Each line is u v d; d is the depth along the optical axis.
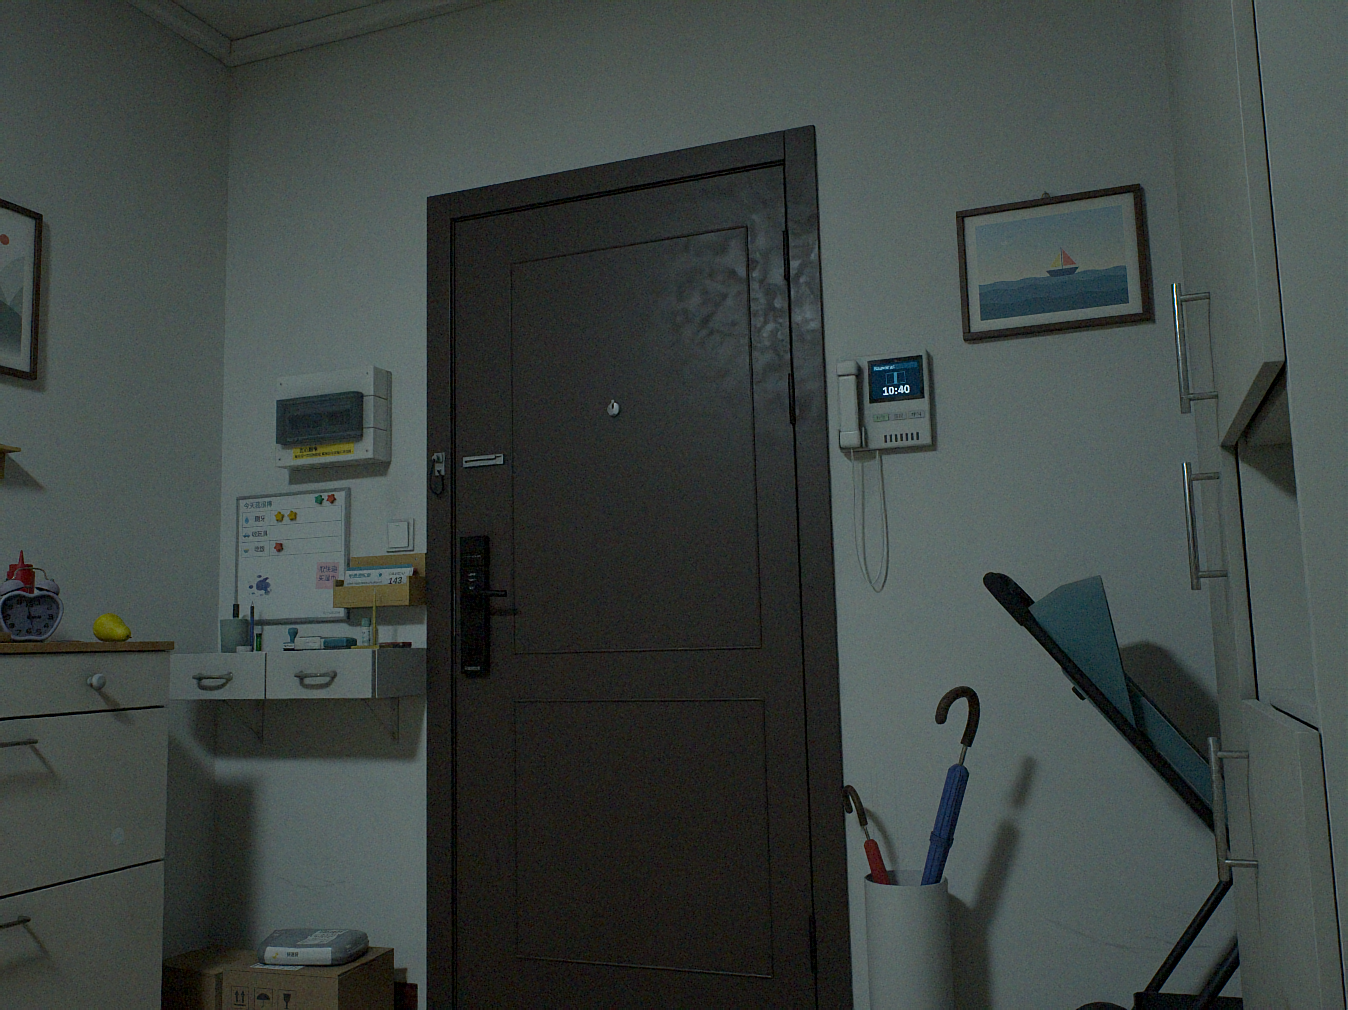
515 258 3.050
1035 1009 2.406
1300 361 1.001
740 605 2.728
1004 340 2.572
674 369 2.852
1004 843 2.462
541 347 2.994
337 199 3.282
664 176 2.904
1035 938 2.421
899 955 2.299
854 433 2.607
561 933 2.804
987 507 2.547
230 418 3.339
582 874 2.800
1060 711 2.449
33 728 2.349
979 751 2.500
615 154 2.975
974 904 2.471
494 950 2.863
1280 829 1.130
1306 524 0.986
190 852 3.123
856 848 2.572
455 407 3.070
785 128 2.813
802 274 2.746
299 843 3.102
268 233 3.360
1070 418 2.504
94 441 2.920
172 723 3.095
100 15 3.030
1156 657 2.393
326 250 3.277
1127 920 2.362
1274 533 1.435
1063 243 2.535
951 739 2.523
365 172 3.257
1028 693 2.476
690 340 2.845
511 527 2.967
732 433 2.780
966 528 2.559
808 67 2.808
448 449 3.049
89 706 2.480
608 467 2.889
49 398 2.804
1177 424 2.426
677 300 2.869
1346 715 0.961
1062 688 2.453
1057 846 2.424
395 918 2.973
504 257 3.063
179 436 3.188
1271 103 1.031
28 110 2.804
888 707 2.579
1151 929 2.344
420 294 3.147
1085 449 2.486
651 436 2.856
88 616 2.867
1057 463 2.504
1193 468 2.406
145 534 3.053
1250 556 1.441
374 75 3.281
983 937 2.458
